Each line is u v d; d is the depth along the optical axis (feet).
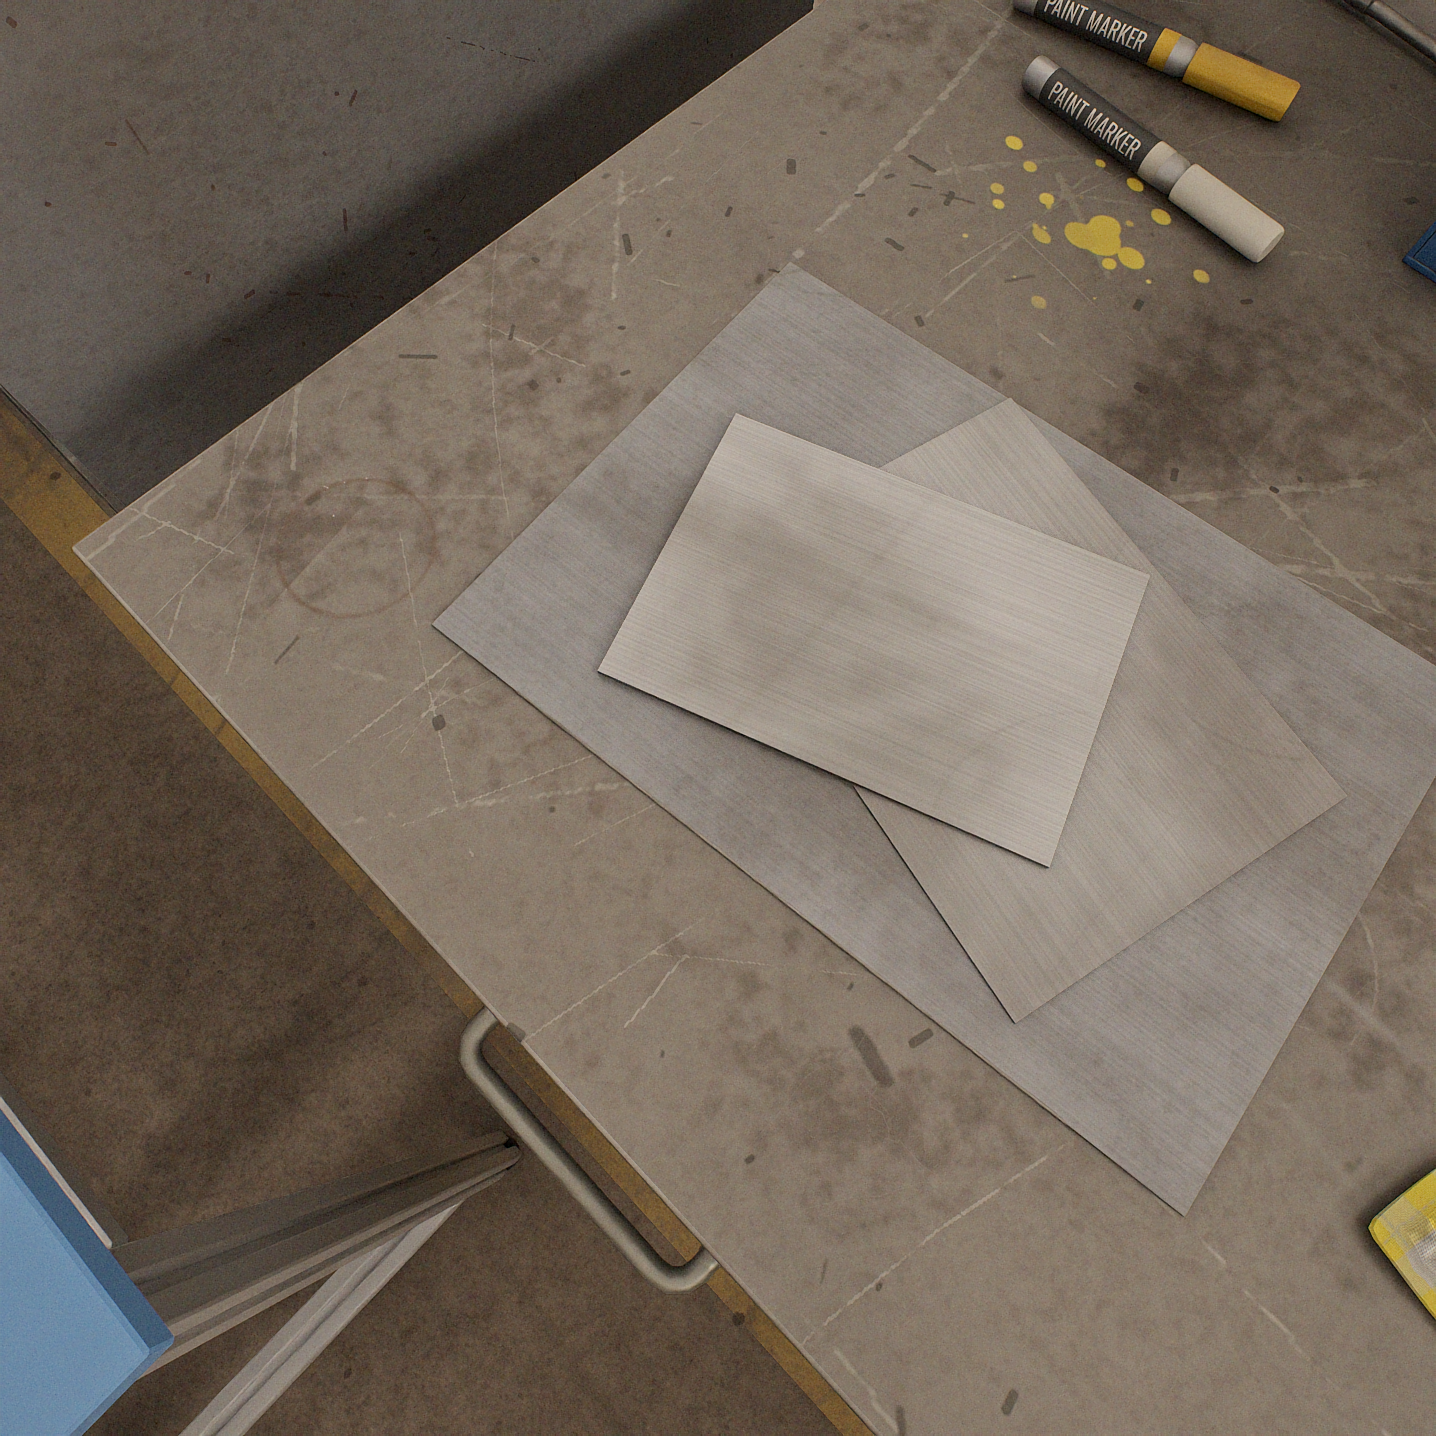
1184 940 1.120
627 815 1.164
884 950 1.111
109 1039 3.799
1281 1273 1.014
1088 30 1.575
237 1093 3.742
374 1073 3.773
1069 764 1.176
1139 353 1.398
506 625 1.237
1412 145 1.539
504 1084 1.326
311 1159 3.670
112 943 3.919
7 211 1.371
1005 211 1.482
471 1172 2.852
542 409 1.351
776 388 1.363
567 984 1.099
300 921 3.959
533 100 1.912
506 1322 3.504
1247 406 1.371
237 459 1.318
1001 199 1.489
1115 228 1.472
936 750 1.179
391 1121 3.718
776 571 1.255
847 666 1.213
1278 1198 1.037
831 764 1.171
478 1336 3.488
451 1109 3.735
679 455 1.324
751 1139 1.048
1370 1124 1.063
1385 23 1.602
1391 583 1.282
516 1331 3.495
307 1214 1.778
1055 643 1.228
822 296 1.417
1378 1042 1.091
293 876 4.019
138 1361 1.073
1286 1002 1.099
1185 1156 1.045
